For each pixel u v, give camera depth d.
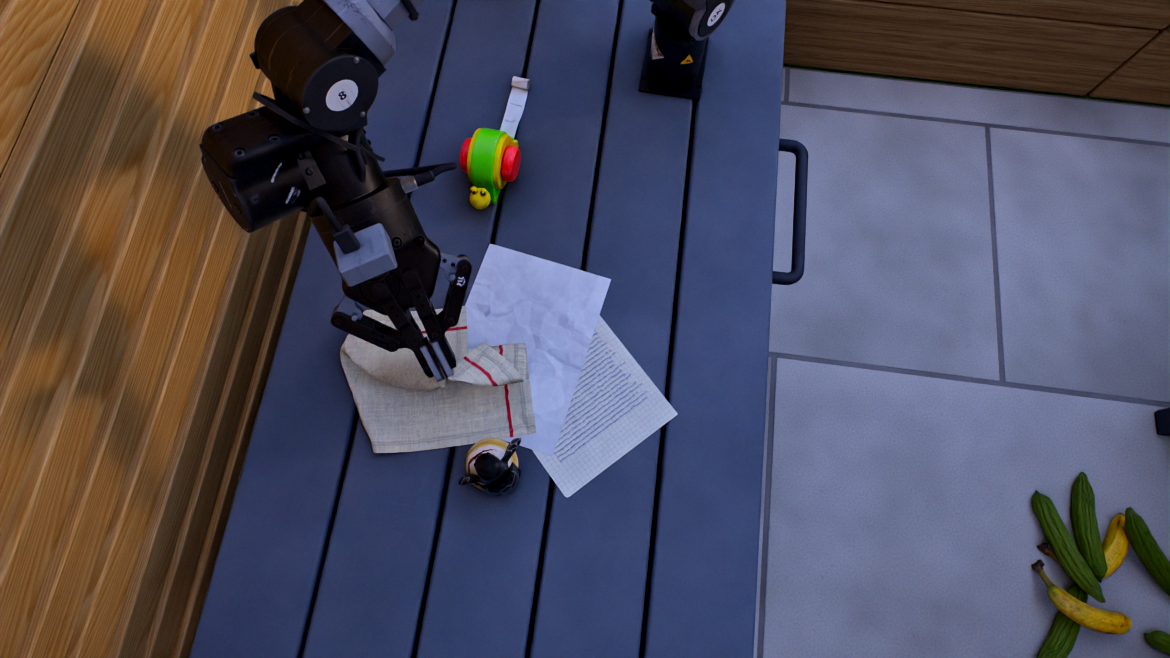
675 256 0.726
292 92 0.388
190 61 0.652
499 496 0.621
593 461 0.659
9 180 0.482
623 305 0.709
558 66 0.802
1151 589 1.132
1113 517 1.168
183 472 0.718
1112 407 1.227
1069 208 1.351
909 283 1.304
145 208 0.610
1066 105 1.425
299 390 0.684
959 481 1.189
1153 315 1.280
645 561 0.631
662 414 0.673
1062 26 1.257
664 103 0.785
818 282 1.306
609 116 0.781
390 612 0.619
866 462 1.200
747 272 0.719
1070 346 1.263
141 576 0.672
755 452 0.661
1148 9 1.195
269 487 0.654
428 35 0.818
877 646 1.109
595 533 0.639
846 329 1.277
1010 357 1.257
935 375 1.249
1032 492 1.182
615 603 0.620
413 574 0.629
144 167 0.616
